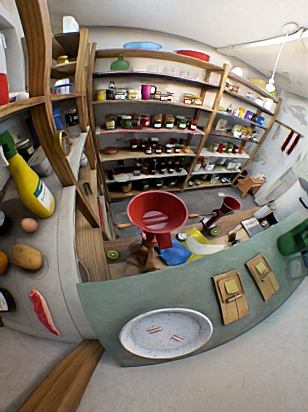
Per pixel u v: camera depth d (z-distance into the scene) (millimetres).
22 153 413
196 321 104
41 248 240
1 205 295
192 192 2154
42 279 192
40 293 167
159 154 1373
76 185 402
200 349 63
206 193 2173
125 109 1020
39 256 206
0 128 240
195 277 155
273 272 152
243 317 101
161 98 807
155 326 100
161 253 609
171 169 1641
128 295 133
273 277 140
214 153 1596
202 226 747
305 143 858
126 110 1034
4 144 128
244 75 568
